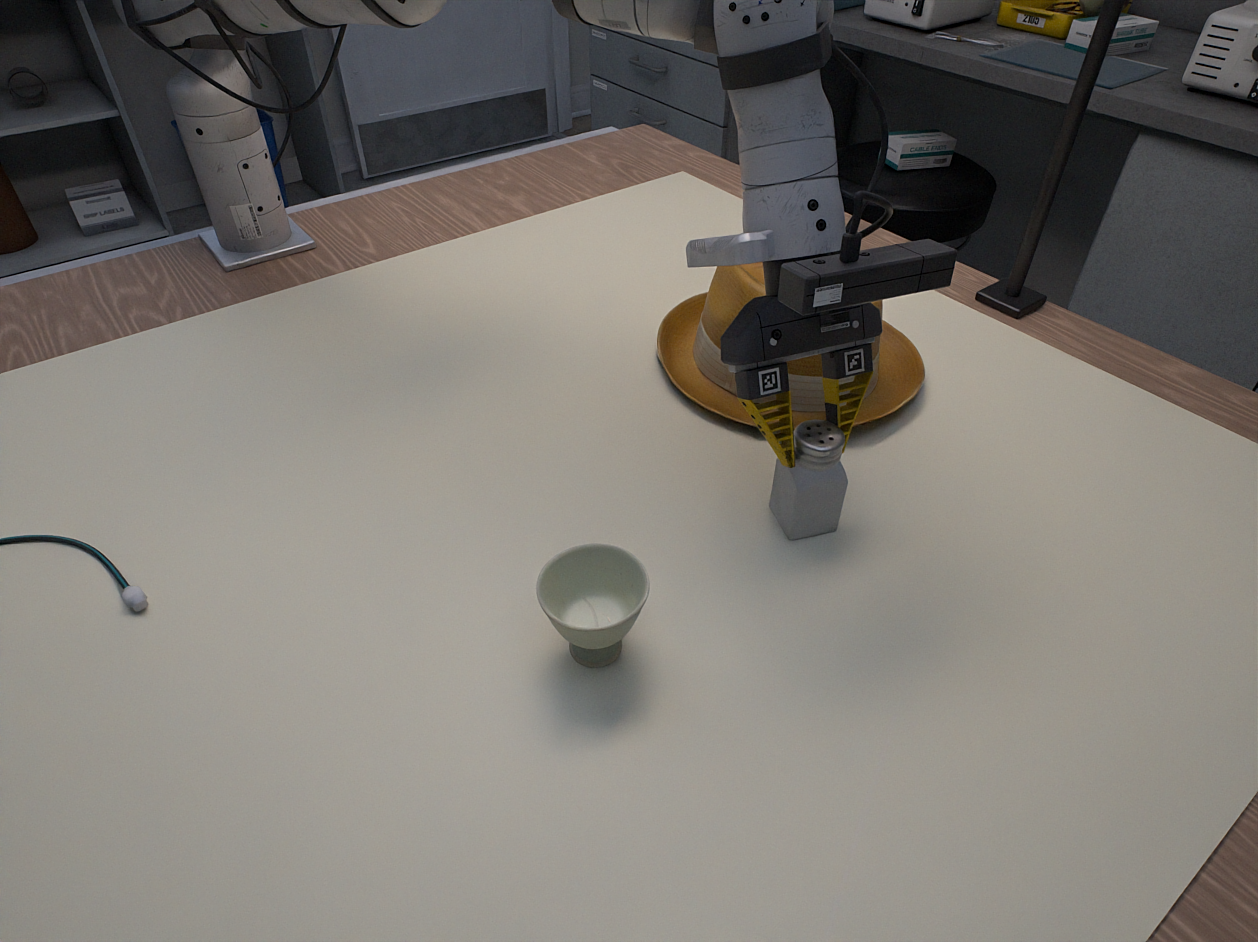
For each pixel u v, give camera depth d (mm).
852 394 662
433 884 473
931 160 1835
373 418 807
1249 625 620
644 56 2264
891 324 949
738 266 812
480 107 3465
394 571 655
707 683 577
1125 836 497
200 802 509
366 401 828
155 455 762
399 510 708
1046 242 2096
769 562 665
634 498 722
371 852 486
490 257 1070
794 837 495
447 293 997
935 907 465
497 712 558
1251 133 1228
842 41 1722
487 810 506
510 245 1097
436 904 465
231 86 947
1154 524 702
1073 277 2076
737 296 799
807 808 509
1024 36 1644
